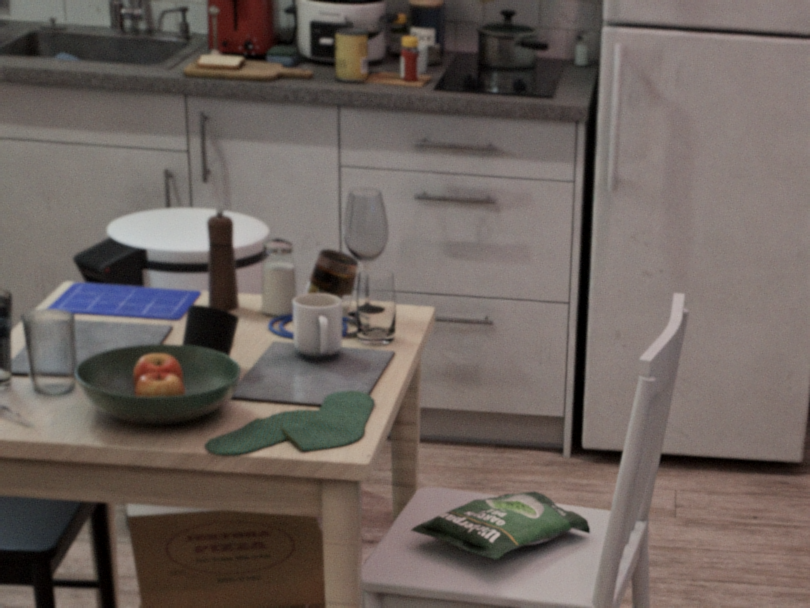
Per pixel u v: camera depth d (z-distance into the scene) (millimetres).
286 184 4516
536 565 3122
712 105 4361
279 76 4451
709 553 4313
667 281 4552
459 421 4843
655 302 4577
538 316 4643
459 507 3186
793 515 4548
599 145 4412
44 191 4543
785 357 4629
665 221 4486
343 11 4569
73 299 3348
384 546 3155
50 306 3303
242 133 4465
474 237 4559
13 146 4497
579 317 4843
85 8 4922
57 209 4562
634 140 4403
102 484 2806
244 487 2801
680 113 4372
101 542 3477
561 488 4616
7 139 4494
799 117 4367
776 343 4614
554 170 4480
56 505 3227
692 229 4493
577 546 3202
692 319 4593
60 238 4594
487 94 4435
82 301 3340
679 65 4323
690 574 4202
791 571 4249
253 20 4598
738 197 4455
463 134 4449
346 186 4513
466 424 4846
